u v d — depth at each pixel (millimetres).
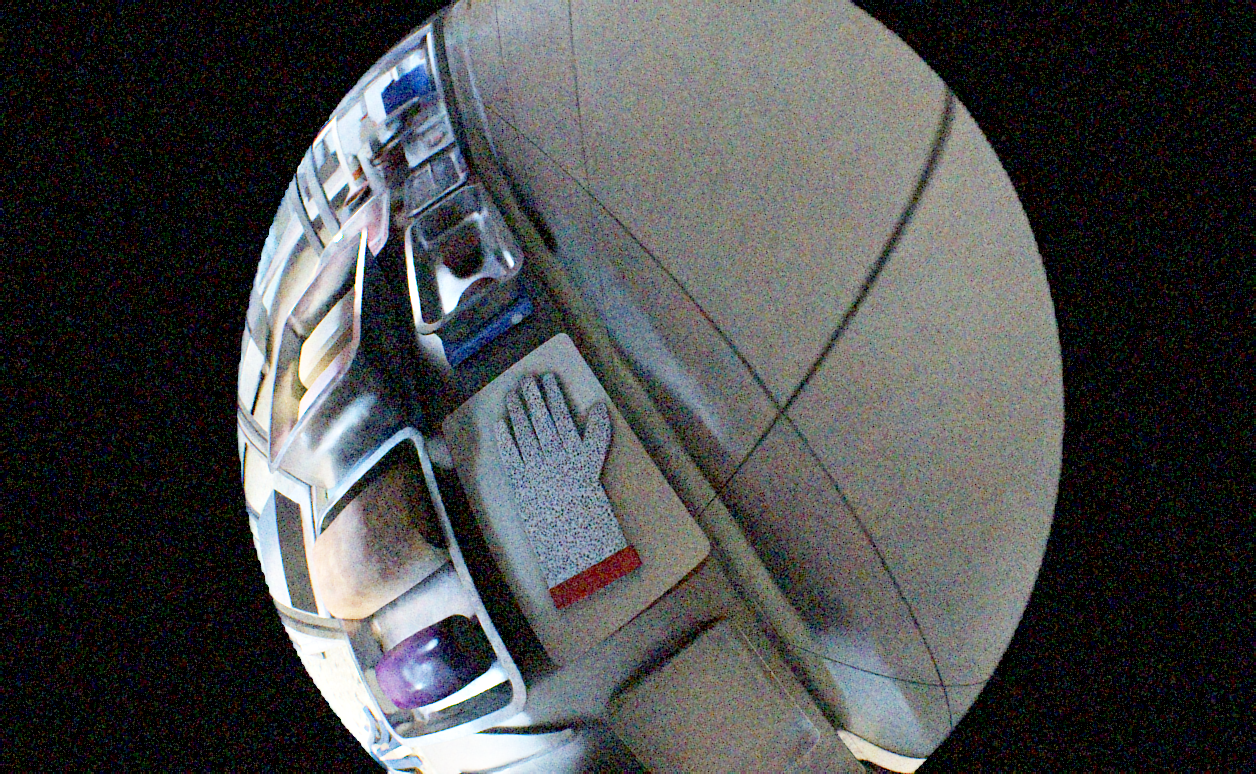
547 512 323
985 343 63
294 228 866
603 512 325
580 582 295
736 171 129
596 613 294
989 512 76
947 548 105
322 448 272
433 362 444
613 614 294
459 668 238
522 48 205
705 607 329
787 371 174
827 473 182
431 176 492
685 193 169
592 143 221
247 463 503
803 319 144
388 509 256
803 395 171
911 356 97
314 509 393
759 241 143
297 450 231
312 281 312
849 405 141
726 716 260
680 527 328
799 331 151
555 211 402
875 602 179
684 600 332
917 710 146
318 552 224
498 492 338
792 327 154
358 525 244
